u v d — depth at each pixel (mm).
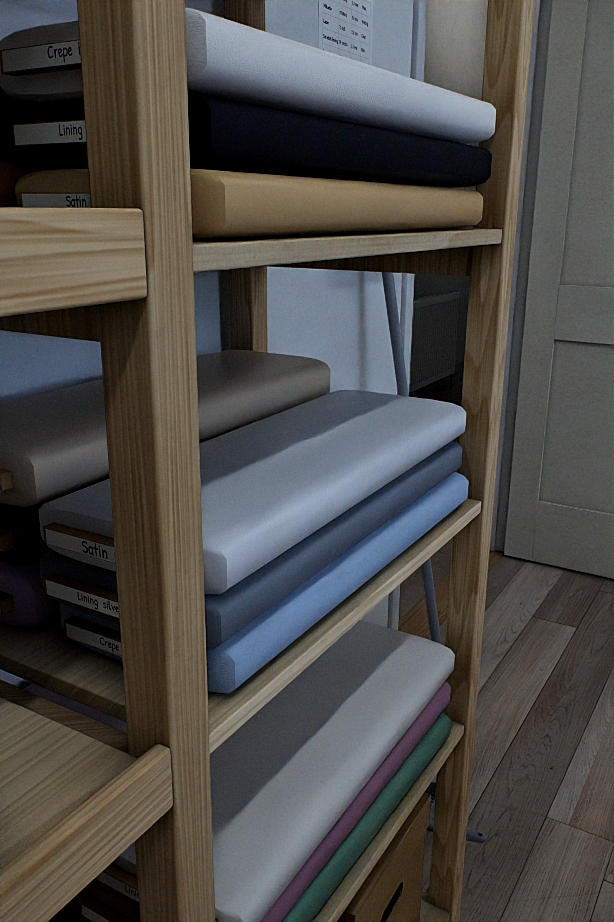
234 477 770
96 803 528
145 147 466
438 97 825
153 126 468
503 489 3009
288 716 1028
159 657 567
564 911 1497
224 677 670
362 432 930
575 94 2507
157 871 632
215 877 780
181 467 542
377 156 746
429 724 1146
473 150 940
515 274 2774
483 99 1011
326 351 1626
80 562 705
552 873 1583
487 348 1090
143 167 468
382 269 1147
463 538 1181
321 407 1045
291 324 1497
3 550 758
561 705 2123
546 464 2869
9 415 847
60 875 504
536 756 1923
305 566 750
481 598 1215
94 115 475
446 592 2743
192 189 554
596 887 1551
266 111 601
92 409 875
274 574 706
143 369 506
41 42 588
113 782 548
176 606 562
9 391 974
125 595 569
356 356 1743
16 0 897
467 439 1138
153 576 549
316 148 658
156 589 551
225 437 910
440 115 836
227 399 978
